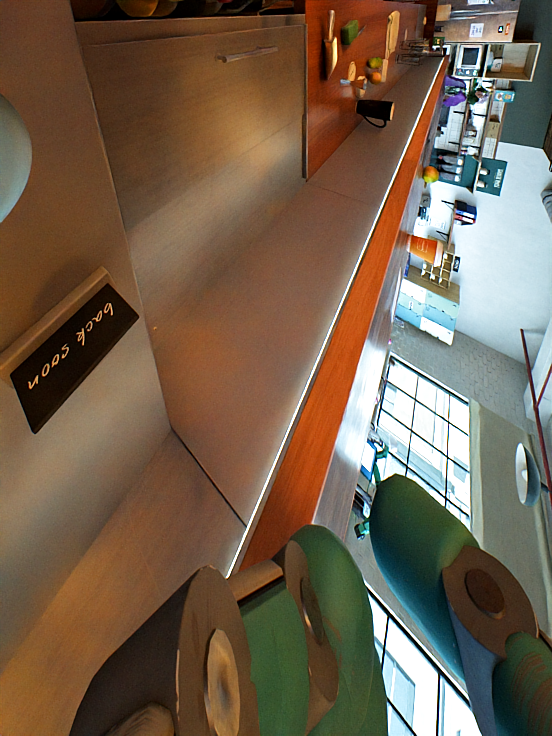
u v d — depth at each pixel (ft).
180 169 1.410
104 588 0.851
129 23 1.133
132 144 1.174
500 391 17.133
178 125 1.363
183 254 1.533
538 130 14.872
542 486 9.828
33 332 0.681
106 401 0.902
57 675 0.740
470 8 13.488
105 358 0.880
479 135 16.485
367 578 11.673
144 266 1.329
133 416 1.001
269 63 1.960
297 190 2.724
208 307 1.674
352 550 12.299
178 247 1.496
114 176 1.127
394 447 14.917
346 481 1.505
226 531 0.936
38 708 0.705
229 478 1.044
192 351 1.454
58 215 0.716
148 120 1.222
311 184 2.850
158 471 1.069
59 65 0.676
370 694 0.170
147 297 1.368
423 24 9.842
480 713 0.166
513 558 11.888
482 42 14.051
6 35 0.590
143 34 1.189
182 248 1.521
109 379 0.901
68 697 0.715
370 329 1.519
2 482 0.690
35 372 0.633
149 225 1.323
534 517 12.819
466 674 0.174
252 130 1.893
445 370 18.278
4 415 0.675
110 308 0.739
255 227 2.129
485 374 17.964
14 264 0.653
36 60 0.638
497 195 16.705
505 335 18.586
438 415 16.462
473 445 15.016
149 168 1.258
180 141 1.386
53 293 0.730
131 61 1.124
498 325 18.683
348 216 2.368
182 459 1.095
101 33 1.049
